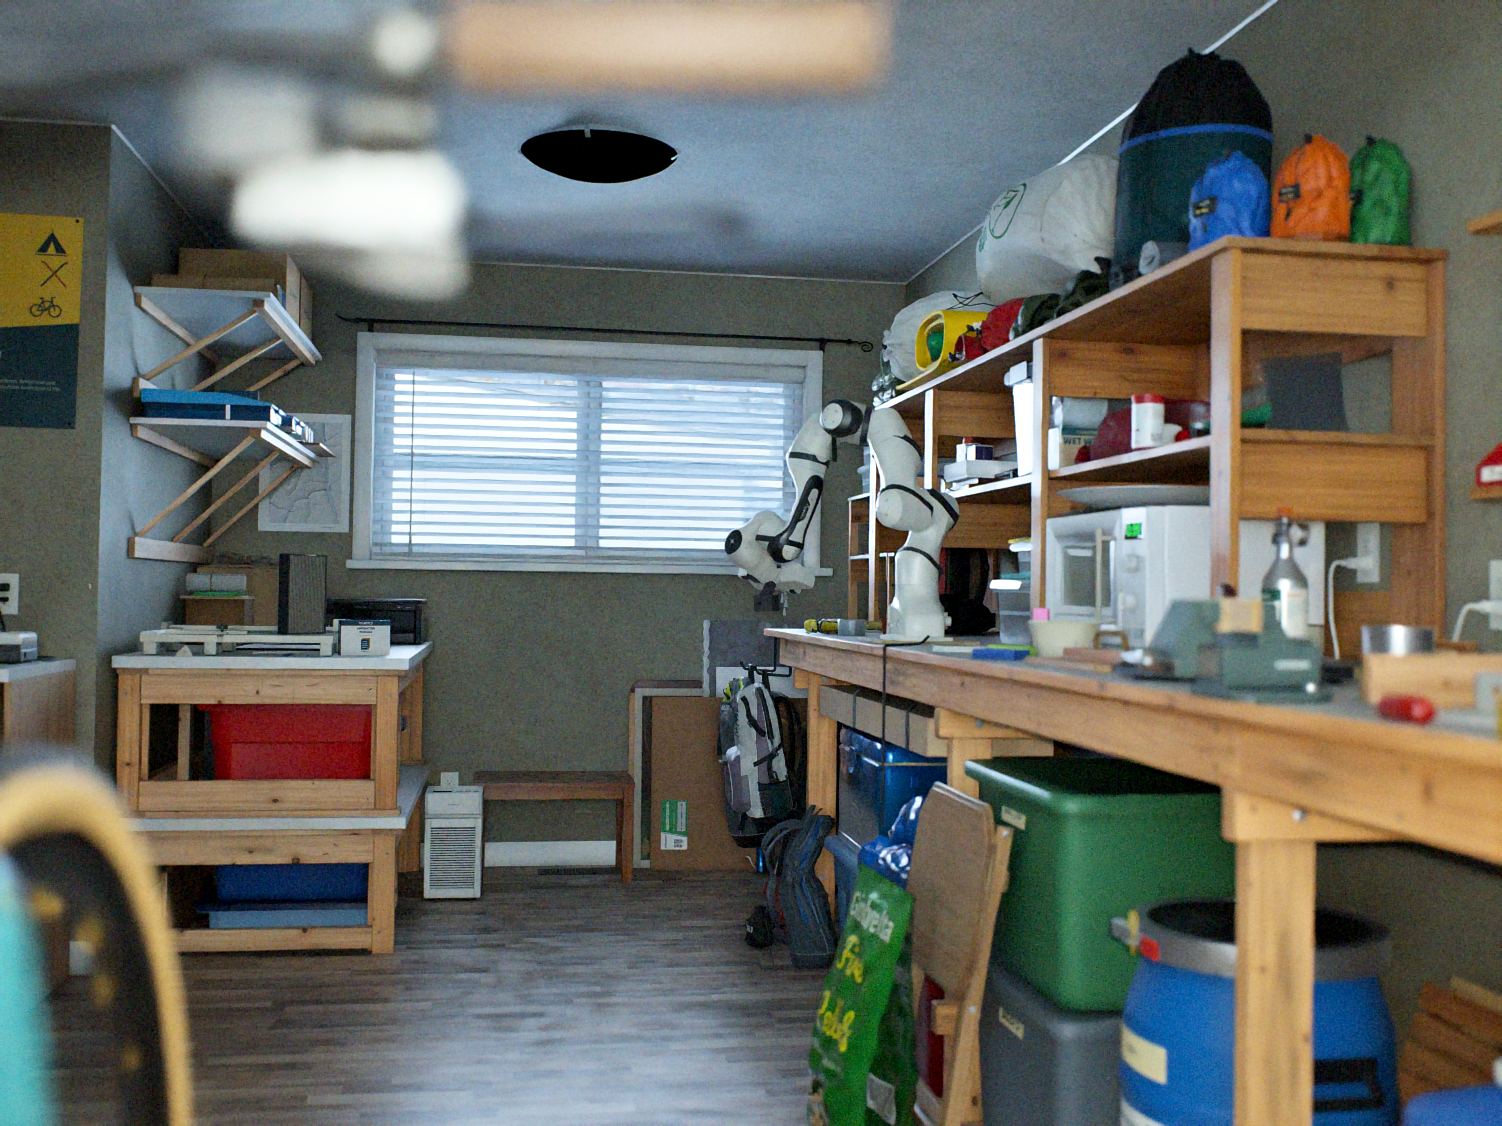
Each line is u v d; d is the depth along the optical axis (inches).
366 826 175.82
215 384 228.95
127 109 162.15
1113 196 140.28
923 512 147.95
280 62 18.15
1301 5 123.42
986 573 191.73
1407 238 105.51
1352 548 114.62
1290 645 71.64
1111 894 101.65
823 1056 114.55
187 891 187.42
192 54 18.05
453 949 179.51
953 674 118.32
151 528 182.95
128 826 29.86
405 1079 131.66
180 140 17.05
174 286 185.43
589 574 237.77
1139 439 115.50
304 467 228.05
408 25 17.77
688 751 234.31
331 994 158.74
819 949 172.09
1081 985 101.57
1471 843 54.37
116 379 171.99
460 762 233.76
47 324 165.68
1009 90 152.30
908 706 145.10
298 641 176.46
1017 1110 109.39
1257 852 73.69
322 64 18.17
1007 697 105.44
